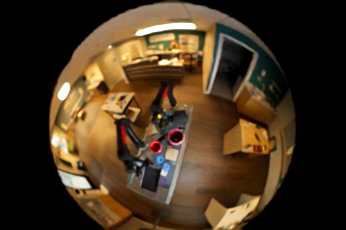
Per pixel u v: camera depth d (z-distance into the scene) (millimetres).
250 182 958
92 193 588
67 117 1609
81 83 2220
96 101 3043
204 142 1697
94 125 2203
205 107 2141
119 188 1229
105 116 2330
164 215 904
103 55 1599
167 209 1018
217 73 3214
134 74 2816
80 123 2465
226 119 1919
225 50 2109
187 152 1630
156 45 2937
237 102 1962
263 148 737
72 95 1699
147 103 2359
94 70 1854
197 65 3562
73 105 2084
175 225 709
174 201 1127
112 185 1242
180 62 2270
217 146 1620
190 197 1150
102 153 1671
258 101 1156
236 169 1280
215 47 966
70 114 1914
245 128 984
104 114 2390
